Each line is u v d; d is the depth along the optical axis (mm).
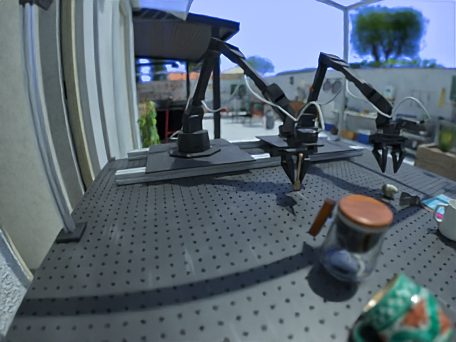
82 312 216
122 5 1840
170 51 5421
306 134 474
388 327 147
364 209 252
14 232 891
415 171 701
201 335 207
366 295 236
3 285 251
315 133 459
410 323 131
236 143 1003
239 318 235
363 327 191
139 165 811
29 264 986
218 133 3751
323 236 385
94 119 993
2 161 759
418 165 1789
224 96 11631
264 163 763
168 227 424
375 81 4251
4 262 272
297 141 547
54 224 977
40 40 653
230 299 259
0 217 832
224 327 218
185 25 3294
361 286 253
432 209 418
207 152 769
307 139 479
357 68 4657
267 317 229
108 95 1299
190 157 728
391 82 3819
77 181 954
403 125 435
